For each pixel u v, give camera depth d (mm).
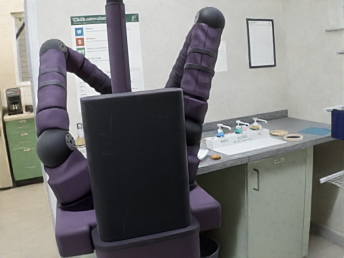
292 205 1930
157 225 785
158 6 2090
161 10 2102
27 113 4174
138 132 740
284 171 1860
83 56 1193
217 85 2343
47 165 923
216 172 2038
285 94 2621
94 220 858
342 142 2186
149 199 770
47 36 1834
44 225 3016
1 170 3944
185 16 2176
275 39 2513
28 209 3400
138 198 762
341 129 1731
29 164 4117
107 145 723
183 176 788
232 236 1961
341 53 1796
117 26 842
